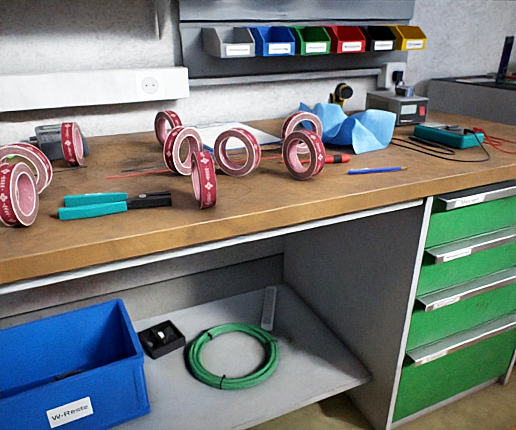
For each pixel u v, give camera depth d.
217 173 0.949
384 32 1.449
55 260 0.634
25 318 1.468
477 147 1.127
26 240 0.657
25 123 1.235
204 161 0.711
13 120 1.220
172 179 0.915
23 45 1.160
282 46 1.257
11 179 0.647
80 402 1.070
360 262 1.264
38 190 0.815
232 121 1.458
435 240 1.048
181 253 0.775
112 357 1.378
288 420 1.400
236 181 0.898
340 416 1.412
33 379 1.287
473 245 1.069
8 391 1.253
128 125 1.356
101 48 1.240
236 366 1.355
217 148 0.916
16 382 1.265
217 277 1.734
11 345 1.214
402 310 1.127
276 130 1.337
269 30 1.380
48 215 0.744
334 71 1.547
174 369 1.346
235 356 1.396
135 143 1.205
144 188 0.865
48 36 1.175
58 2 1.154
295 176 0.909
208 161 0.712
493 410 1.427
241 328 1.500
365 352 1.330
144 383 1.162
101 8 1.201
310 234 1.516
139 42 1.275
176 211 0.755
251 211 0.751
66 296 1.498
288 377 1.310
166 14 1.175
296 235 1.620
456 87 1.623
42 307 1.477
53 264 0.635
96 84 1.202
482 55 1.850
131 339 1.160
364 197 0.839
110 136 1.286
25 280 0.677
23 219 0.681
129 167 0.997
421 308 1.136
